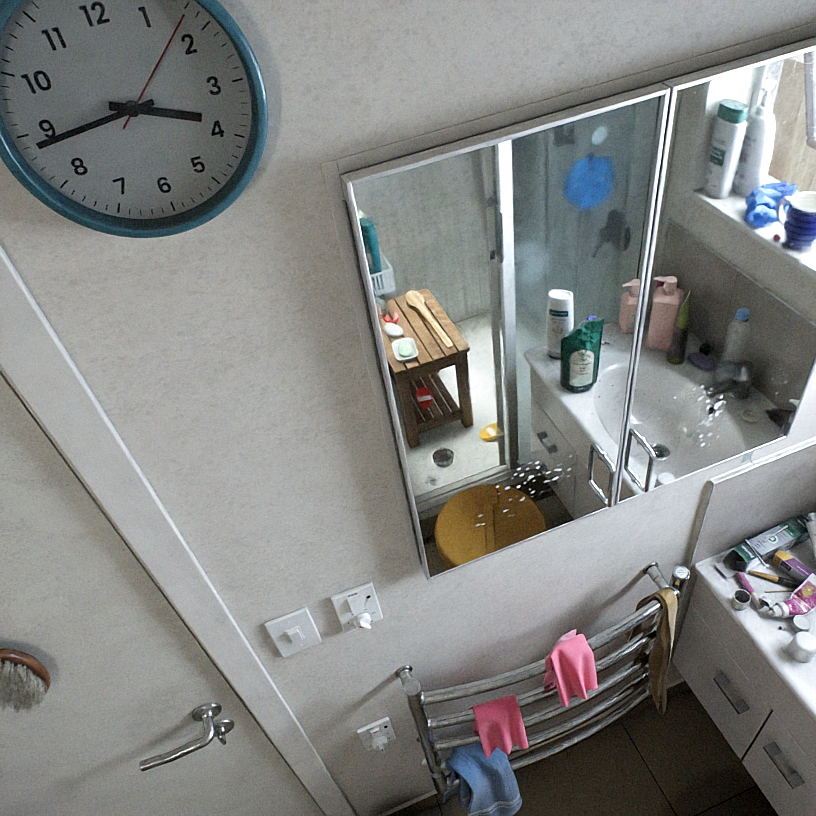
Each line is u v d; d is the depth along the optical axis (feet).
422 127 2.236
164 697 3.853
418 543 3.590
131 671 3.592
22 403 2.390
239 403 2.697
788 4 2.412
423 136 2.245
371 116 2.155
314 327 2.590
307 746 4.756
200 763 4.489
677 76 2.430
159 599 3.302
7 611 3.001
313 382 2.759
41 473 2.600
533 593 4.556
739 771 6.405
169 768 4.389
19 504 2.657
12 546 2.778
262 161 2.127
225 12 1.748
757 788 6.289
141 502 2.797
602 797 6.402
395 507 3.459
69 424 2.444
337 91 2.071
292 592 3.616
